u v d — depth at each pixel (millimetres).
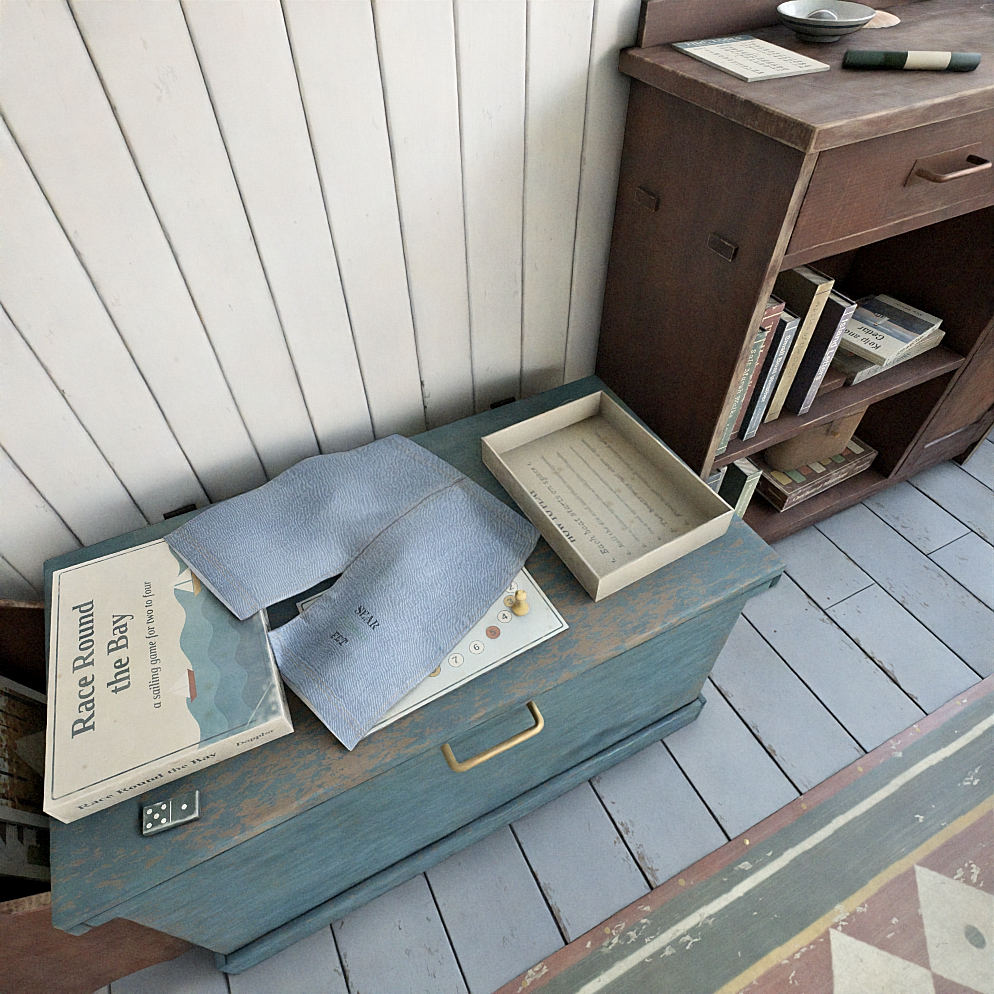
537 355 1049
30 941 650
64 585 702
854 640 1198
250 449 913
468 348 971
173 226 676
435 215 802
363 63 655
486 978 864
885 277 1187
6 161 579
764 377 888
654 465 859
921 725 1085
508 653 675
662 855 961
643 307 924
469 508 808
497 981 861
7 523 819
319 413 926
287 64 626
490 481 852
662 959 873
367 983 862
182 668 632
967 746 1060
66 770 566
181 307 736
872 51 665
